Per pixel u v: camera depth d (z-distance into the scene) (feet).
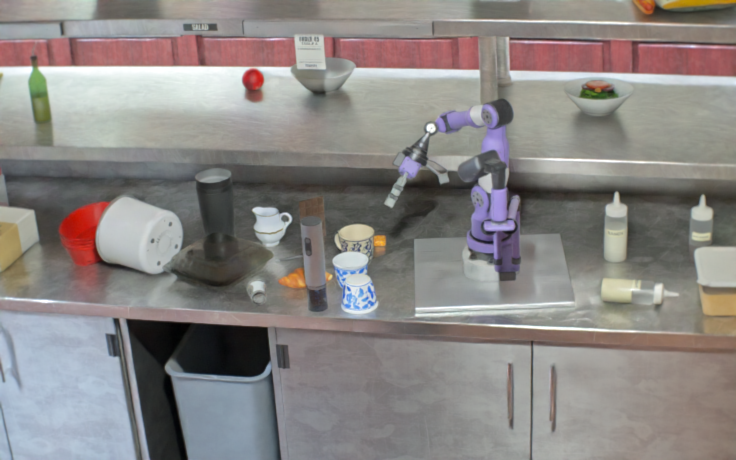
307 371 11.345
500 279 10.803
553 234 11.998
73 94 14.028
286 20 12.211
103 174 13.880
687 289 11.023
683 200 12.580
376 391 11.293
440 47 18.898
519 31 11.826
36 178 13.956
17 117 13.511
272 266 11.837
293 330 11.195
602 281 10.858
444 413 11.254
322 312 11.045
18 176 14.037
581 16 11.798
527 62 18.734
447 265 11.579
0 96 14.144
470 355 10.960
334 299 11.233
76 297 11.508
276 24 12.201
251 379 11.876
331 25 12.100
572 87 12.839
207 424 12.236
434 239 12.043
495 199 9.704
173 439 12.852
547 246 11.792
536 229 12.201
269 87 13.824
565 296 10.964
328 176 13.373
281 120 12.950
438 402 11.218
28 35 12.746
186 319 11.265
